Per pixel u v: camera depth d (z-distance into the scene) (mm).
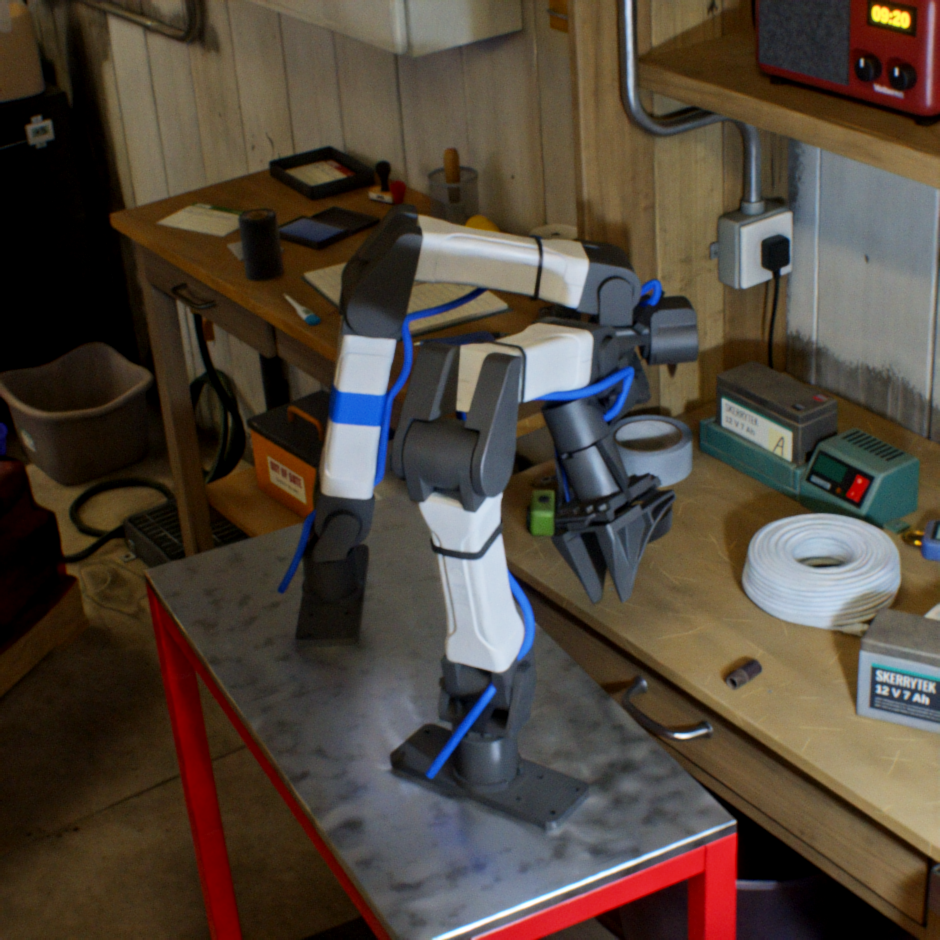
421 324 2710
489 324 2718
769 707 1902
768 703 1908
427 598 2135
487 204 3062
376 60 3197
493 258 1945
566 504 1897
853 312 2417
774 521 2222
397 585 2164
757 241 2365
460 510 1641
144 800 3238
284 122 3559
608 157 2236
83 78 4322
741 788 1994
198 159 3940
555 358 1744
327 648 2060
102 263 4617
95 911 2993
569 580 2138
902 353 2367
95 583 3879
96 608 3794
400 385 2039
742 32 2274
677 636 2025
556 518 1890
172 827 3168
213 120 3815
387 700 1967
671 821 1766
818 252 2440
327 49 3326
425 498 1653
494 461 1617
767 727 1873
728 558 2157
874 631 1844
